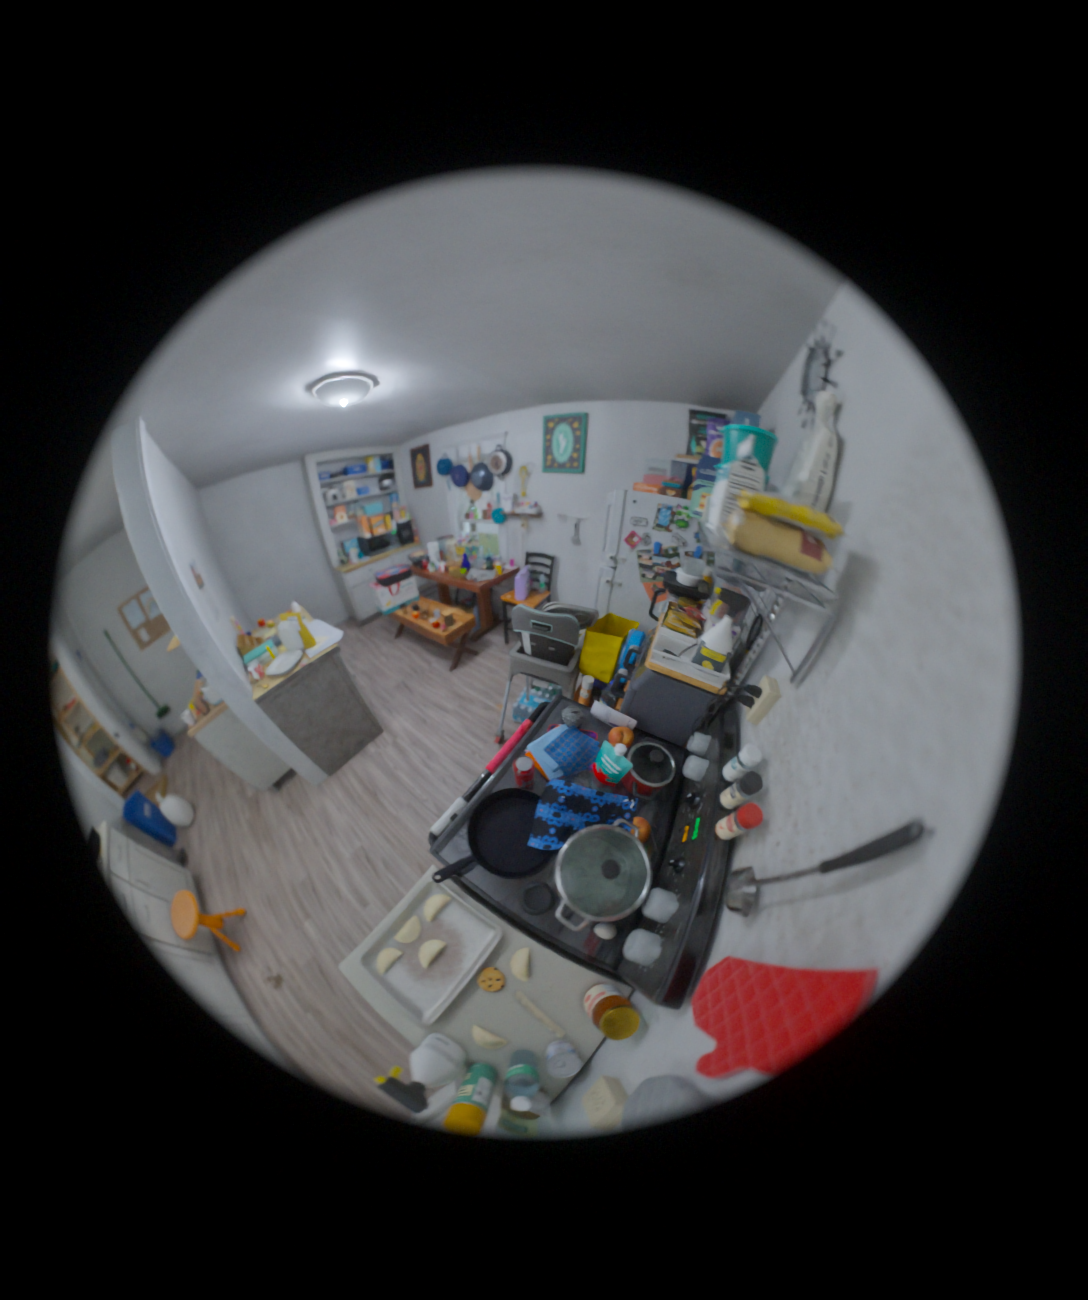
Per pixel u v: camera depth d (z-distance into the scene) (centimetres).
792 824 24.1
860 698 19.8
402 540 325.8
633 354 70.7
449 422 200.3
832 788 19.5
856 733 18.7
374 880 98.2
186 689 142.1
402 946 33.3
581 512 210.4
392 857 111.7
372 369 69.5
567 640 129.8
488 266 23.1
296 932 58.0
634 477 168.9
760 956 12.4
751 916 19.5
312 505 223.5
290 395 60.7
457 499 277.4
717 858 33.4
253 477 152.3
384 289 23.2
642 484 111.0
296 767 122.3
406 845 119.2
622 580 147.7
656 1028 13.1
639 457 157.5
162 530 32.8
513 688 233.0
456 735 189.4
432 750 176.9
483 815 64.6
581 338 63.6
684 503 104.4
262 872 77.3
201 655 62.8
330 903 79.8
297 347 31.7
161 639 106.7
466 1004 24.1
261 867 79.5
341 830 117.9
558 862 44.0
